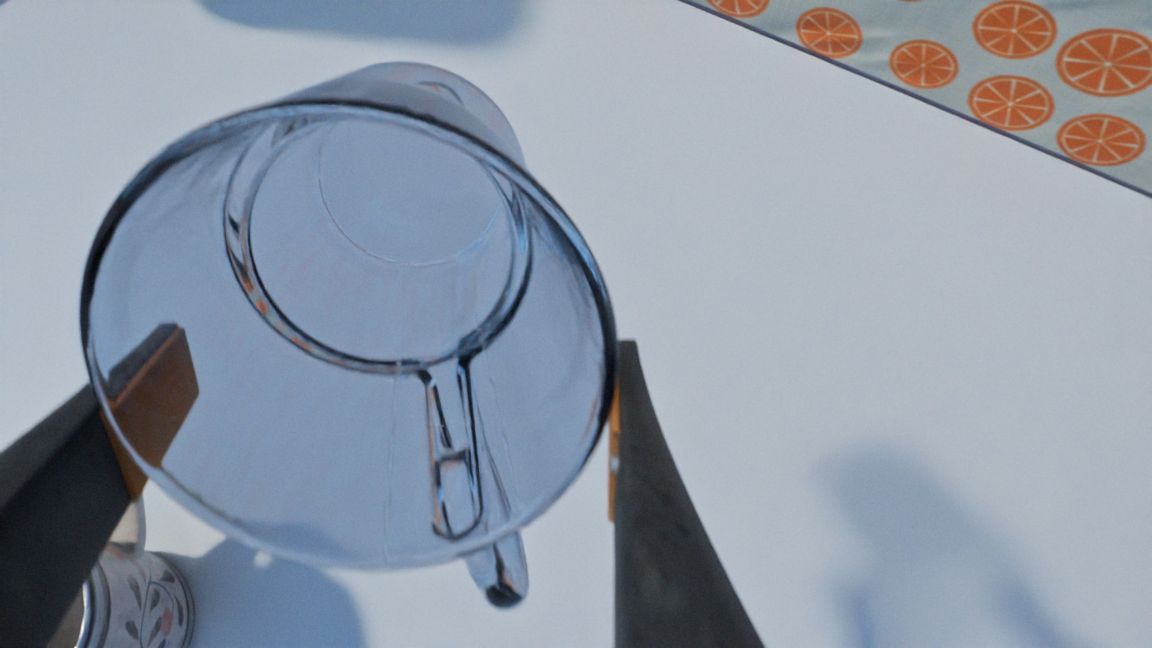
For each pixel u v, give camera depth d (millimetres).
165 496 446
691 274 508
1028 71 504
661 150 537
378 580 437
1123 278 523
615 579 127
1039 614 450
